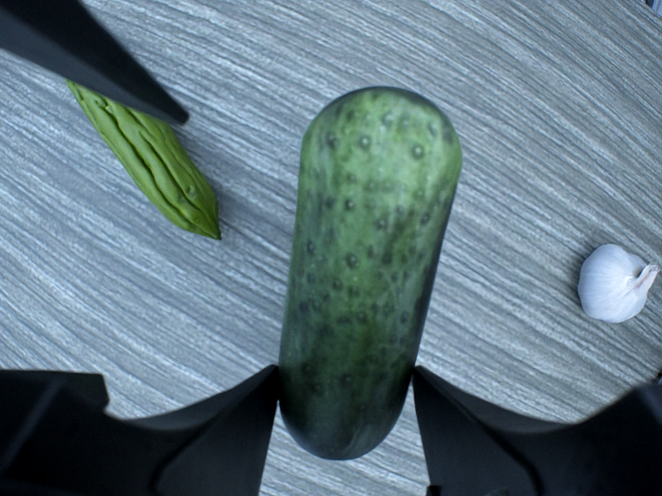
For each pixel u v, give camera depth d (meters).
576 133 0.223
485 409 0.082
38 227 0.202
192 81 0.209
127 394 0.205
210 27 0.209
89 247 0.204
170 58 0.208
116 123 0.172
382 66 0.215
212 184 0.209
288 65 0.212
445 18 0.218
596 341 0.222
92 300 0.204
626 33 0.227
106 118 0.169
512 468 0.056
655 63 0.228
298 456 0.210
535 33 0.222
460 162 0.110
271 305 0.210
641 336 0.225
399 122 0.095
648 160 0.226
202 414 0.078
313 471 0.211
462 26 0.219
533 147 0.220
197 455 0.065
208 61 0.209
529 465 0.052
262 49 0.211
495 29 0.220
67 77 0.059
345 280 0.106
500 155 0.219
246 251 0.210
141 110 0.071
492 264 0.218
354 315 0.108
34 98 0.202
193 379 0.207
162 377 0.206
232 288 0.209
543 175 0.221
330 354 0.113
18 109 0.201
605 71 0.225
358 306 0.107
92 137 0.205
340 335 0.110
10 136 0.201
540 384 0.219
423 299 0.118
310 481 0.210
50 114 0.203
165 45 0.208
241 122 0.210
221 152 0.209
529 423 0.067
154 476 0.050
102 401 0.077
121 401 0.204
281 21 0.212
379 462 0.213
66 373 0.079
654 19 0.229
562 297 0.221
